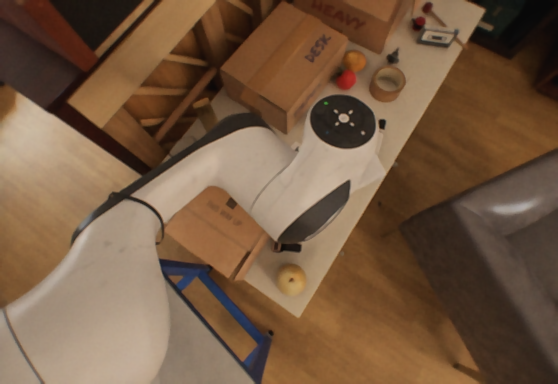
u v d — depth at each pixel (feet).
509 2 5.429
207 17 2.652
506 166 5.417
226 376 2.528
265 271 2.694
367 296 4.886
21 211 5.438
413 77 3.193
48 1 1.505
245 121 1.172
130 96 2.638
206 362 2.561
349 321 4.792
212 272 5.056
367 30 3.087
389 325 4.760
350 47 3.317
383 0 2.608
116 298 0.681
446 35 3.119
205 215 2.308
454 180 5.373
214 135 1.137
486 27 5.906
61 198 5.485
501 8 5.458
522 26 5.804
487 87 5.862
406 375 4.565
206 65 3.230
